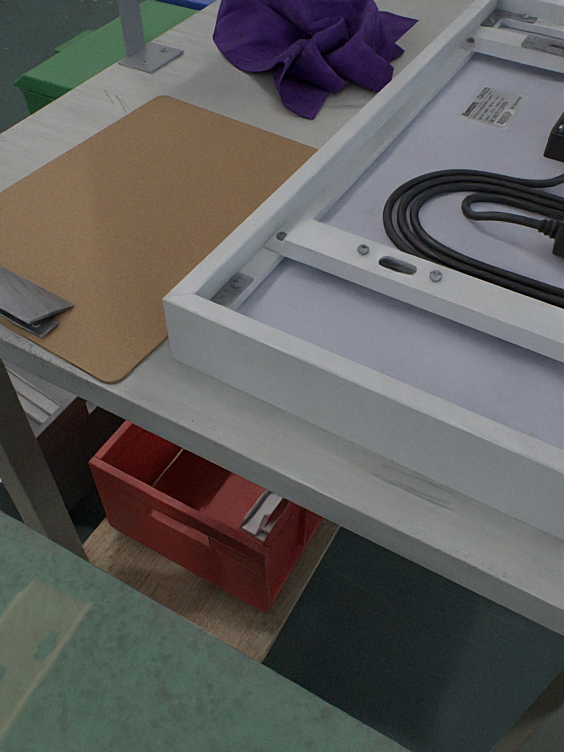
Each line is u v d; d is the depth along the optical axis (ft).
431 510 1.300
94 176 1.999
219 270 1.482
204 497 3.524
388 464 1.367
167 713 1.063
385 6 2.849
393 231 1.681
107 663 1.111
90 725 1.050
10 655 1.117
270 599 3.085
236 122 2.207
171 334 1.482
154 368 1.528
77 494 4.160
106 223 1.854
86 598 1.181
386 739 1.042
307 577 3.288
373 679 3.576
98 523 4.151
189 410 1.451
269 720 1.057
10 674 1.098
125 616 1.161
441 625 3.765
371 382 1.267
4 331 1.598
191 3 4.544
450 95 2.177
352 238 1.574
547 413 1.344
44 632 1.142
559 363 1.430
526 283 1.570
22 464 2.529
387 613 3.806
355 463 1.368
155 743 1.035
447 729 3.423
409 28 2.700
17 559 1.227
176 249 1.785
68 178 1.991
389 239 1.695
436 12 2.814
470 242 1.691
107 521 3.473
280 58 2.338
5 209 1.890
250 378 1.437
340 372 1.283
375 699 3.512
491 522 1.285
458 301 1.439
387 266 1.572
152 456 3.437
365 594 3.876
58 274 1.716
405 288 1.478
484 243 1.689
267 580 2.898
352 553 4.039
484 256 1.656
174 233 1.828
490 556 1.240
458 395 1.371
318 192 1.772
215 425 1.426
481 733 3.413
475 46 2.303
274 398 1.440
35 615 1.161
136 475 3.363
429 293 1.454
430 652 3.669
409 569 3.977
